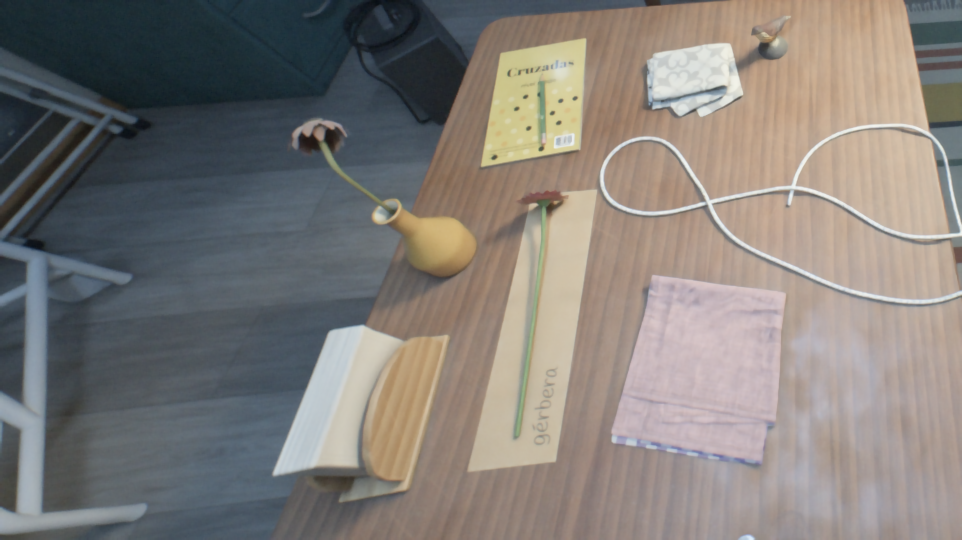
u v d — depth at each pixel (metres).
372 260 1.532
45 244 1.634
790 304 0.680
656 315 0.676
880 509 0.561
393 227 0.646
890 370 0.631
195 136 1.817
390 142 1.754
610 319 0.682
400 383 0.600
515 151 0.824
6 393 1.415
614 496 0.581
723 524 0.562
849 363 0.638
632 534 0.562
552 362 0.658
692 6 0.981
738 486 0.578
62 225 1.665
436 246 0.685
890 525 0.553
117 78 1.773
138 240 1.619
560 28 0.970
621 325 0.677
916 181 0.763
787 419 0.610
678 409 0.615
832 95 0.853
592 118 0.856
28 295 1.342
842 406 0.614
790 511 0.564
